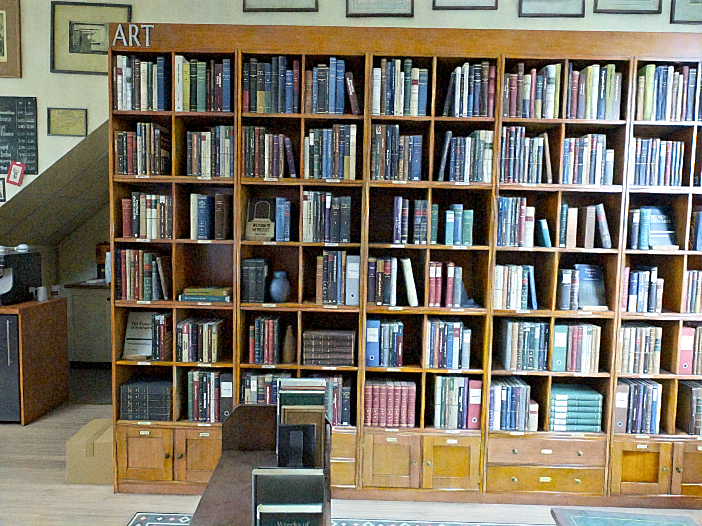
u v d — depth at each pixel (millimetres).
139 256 2973
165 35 2856
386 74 2863
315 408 1564
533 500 3036
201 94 2879
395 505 3003
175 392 3014
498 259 3267
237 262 2944
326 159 2906
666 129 2984
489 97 2868
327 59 2933
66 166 4560
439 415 3020
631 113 2849
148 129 2905
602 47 2828
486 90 2861
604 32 2821
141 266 2976
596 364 2972
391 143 2892
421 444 3016
